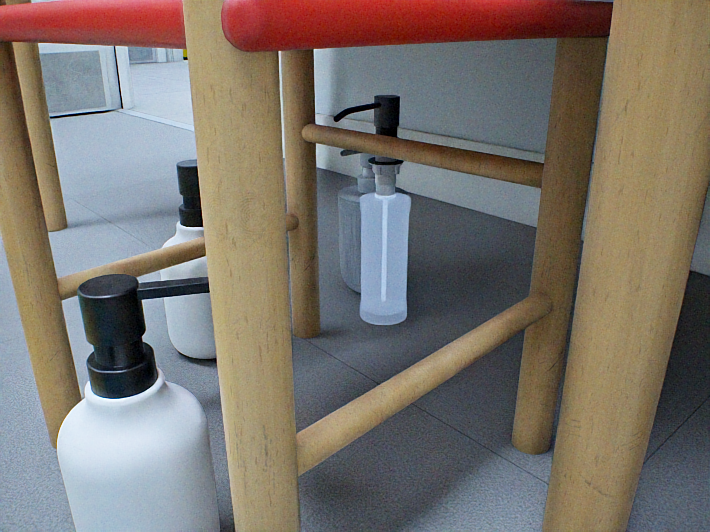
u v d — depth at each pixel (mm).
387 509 396
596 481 272
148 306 674
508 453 446
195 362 565
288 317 222
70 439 295
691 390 517
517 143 916
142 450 289
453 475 425
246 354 215
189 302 534
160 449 293
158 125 1785
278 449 234
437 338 605
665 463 433
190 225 530
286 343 223
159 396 305
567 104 351
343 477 424
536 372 419
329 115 1213
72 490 297
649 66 207
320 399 510
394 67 1062
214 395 516
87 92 1977
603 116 230
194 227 530
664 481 416
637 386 251
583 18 302
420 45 1006
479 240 866
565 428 278
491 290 710
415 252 823
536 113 879
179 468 300
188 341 550
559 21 286
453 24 231
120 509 292
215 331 219
